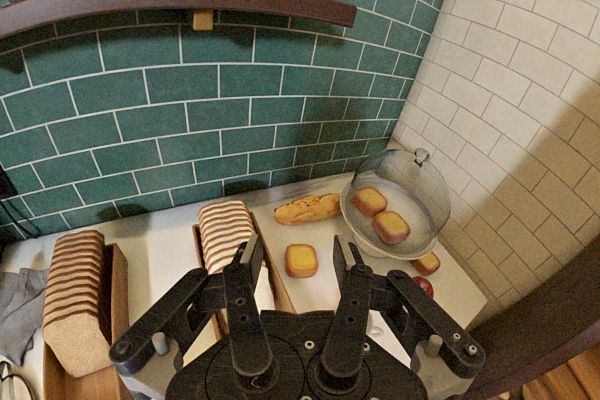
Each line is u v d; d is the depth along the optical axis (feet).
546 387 0.661
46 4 0.385
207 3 0.643
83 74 1.022
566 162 1.200
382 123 2.559
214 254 1.349
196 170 1.865
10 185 1.057
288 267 1.665
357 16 1.579
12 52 0.692
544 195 1.392
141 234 1.714
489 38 1.512
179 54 1.250
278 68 1.617
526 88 1.366
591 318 0.531
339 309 0.267
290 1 0.752
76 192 1.424
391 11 1.653
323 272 1.796
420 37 1.955
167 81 1.320
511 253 1.697
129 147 1.458
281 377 0.201
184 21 1.139
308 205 2.018
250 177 2.199
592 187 1.039
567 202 1.228
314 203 2.053
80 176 1.375
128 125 1.362
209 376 0.196
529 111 1.390
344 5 0.842
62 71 0.940
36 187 1.211
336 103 2.078
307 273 1.672
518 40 1.306
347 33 1.649
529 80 1.327
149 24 1.056
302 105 1.931
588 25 0.788
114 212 1.710
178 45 1.213
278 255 1.839
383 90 2.225
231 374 0.201
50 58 0.857
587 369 0.650
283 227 2.057
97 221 1.670
